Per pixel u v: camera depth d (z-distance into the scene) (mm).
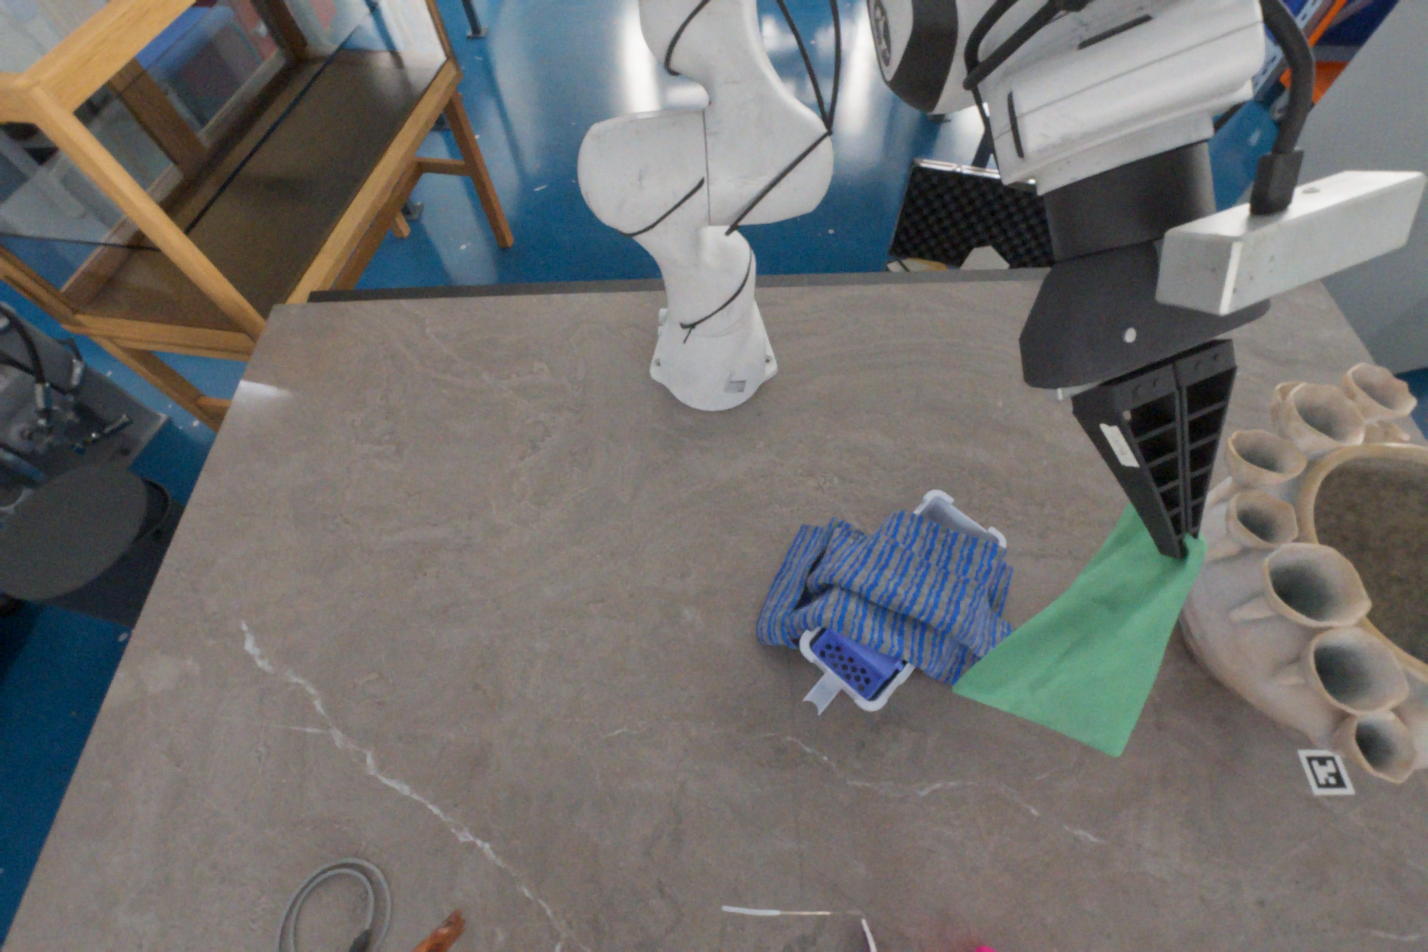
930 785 652
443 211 2287
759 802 649
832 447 855
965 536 710
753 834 635
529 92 2646
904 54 300
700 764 668
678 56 580
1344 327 934
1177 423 270
